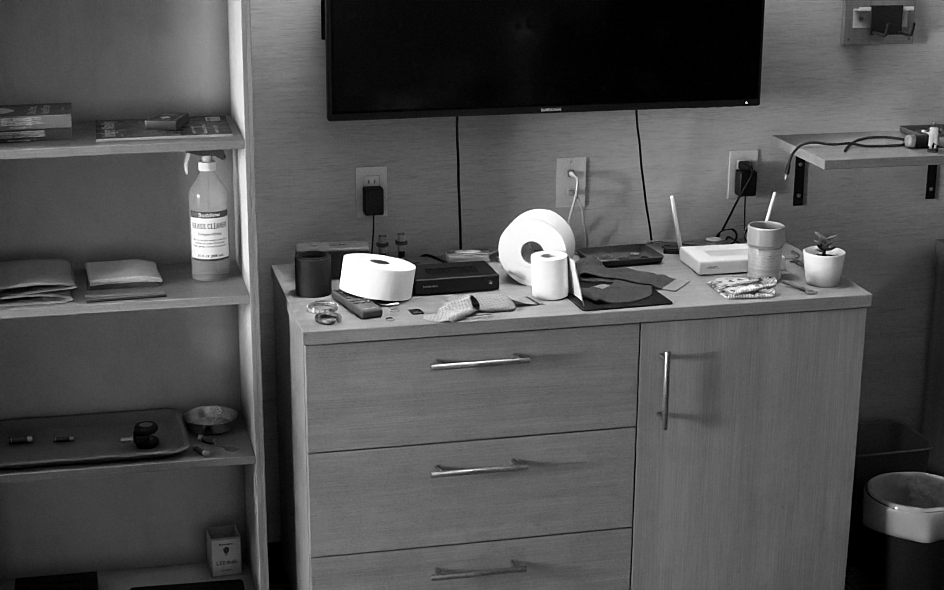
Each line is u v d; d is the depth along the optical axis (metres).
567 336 3.384
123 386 3.688
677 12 3.628
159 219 3.603
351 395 3.312
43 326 3.609
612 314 3.382
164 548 3.818
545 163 3.810
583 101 3.635
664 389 3.422
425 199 3.768
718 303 3.438
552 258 3.436
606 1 3.584
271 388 3.810
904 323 4.145
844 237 4.039
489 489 3.440
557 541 3.510
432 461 3.393
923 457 3.975
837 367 3.549
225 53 3.536
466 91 3.569
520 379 3.387
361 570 3.424
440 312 3.356
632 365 3.436
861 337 3.542
